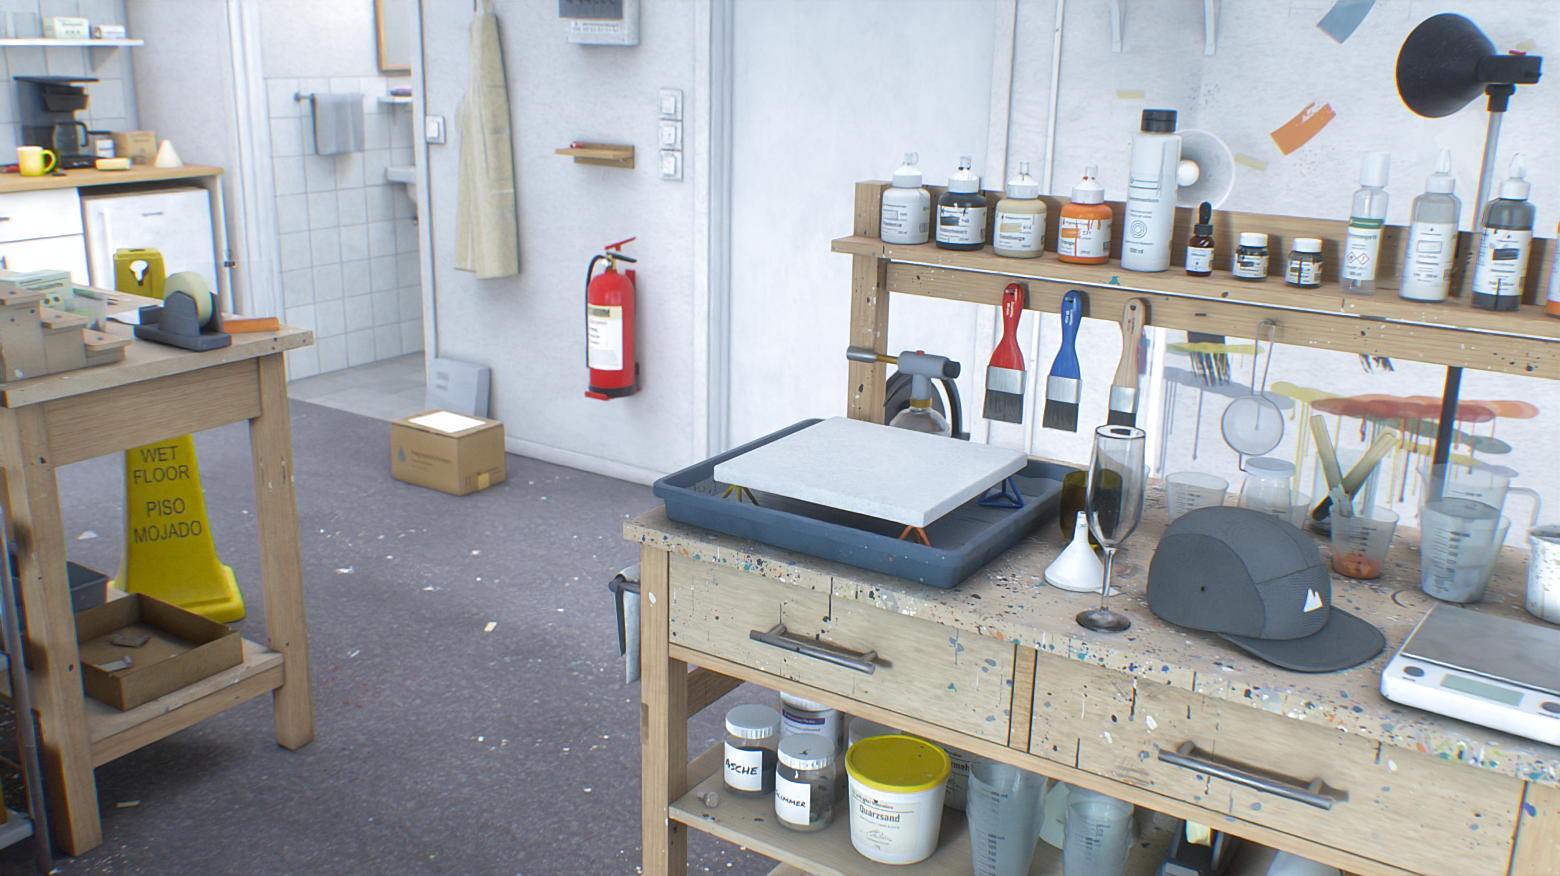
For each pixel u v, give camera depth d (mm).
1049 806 1848
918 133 3890
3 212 4732
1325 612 1489
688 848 2592
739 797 1914
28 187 4768
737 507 1716
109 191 5218
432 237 4918
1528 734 1275
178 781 2779
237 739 2945
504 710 3095
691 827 2660
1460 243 1722
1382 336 1779
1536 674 1342
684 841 1942
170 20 5438
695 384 4404
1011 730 1566
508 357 4847
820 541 1674
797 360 4283
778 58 4081
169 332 2544
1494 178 3071
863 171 4011
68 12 5378
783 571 1667
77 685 2464
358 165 5943
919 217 2043
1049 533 1784
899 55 3868
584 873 2508
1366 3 3132
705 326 4331
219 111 5400
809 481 1730
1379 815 1359
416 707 3099
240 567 3862
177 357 2474
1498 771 1269
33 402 2268
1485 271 1642
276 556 2783
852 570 1648
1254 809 1429
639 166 4349
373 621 3536
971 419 3897
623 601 1889
